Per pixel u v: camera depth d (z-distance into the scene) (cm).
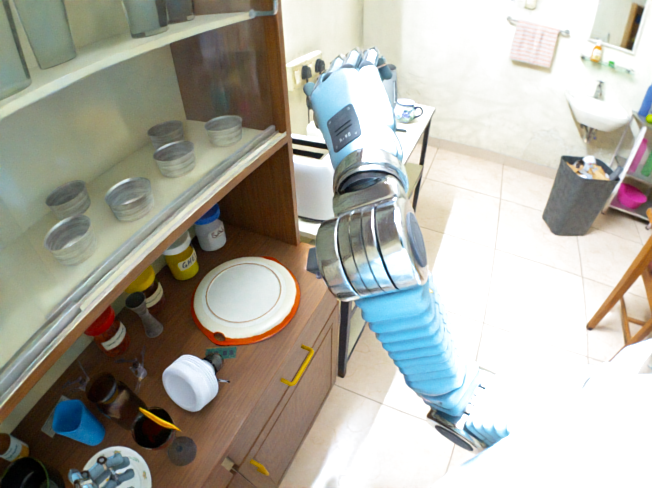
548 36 191.2
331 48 141.3
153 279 73.4
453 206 237.0
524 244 205.9
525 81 226.3
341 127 31.3
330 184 91.4
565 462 5.8
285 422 90.8
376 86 30.3
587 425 7.1
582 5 169.9
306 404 106.4
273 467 94.9
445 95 266.6
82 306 39.5
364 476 118.5
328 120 32.7
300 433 112.7
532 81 223.5
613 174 173.9
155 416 46.7
